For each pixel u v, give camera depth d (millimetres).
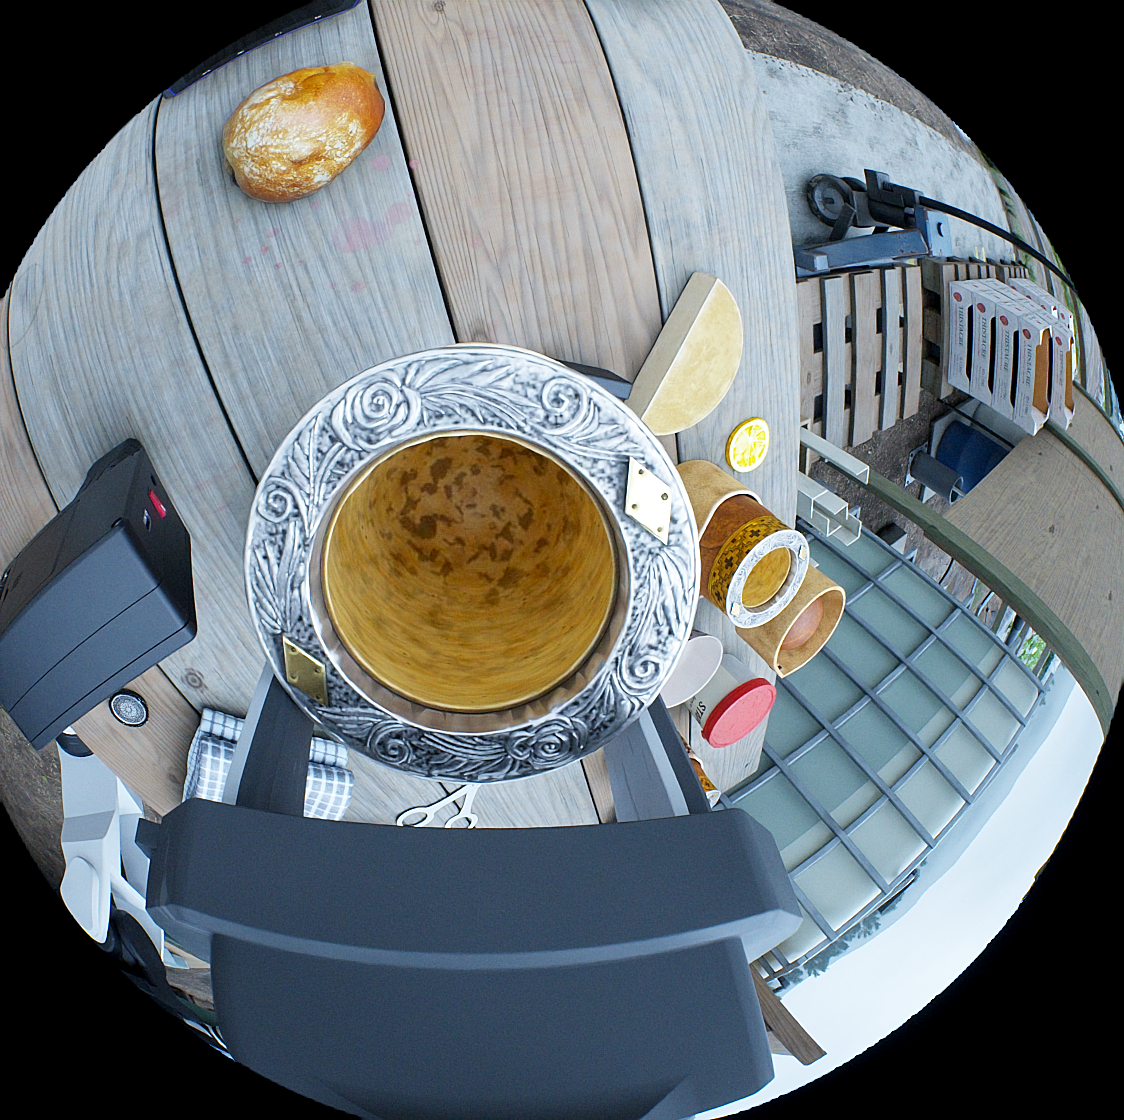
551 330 386
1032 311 1295
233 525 358
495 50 246
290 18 125
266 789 88
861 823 875
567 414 100
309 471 98
